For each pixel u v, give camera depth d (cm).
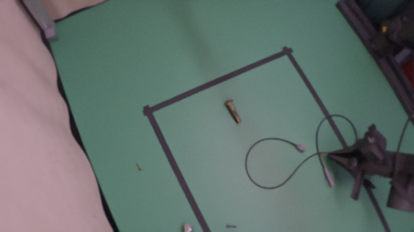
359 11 75.8
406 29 55.4
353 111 68.2
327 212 60.6
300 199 61.4
